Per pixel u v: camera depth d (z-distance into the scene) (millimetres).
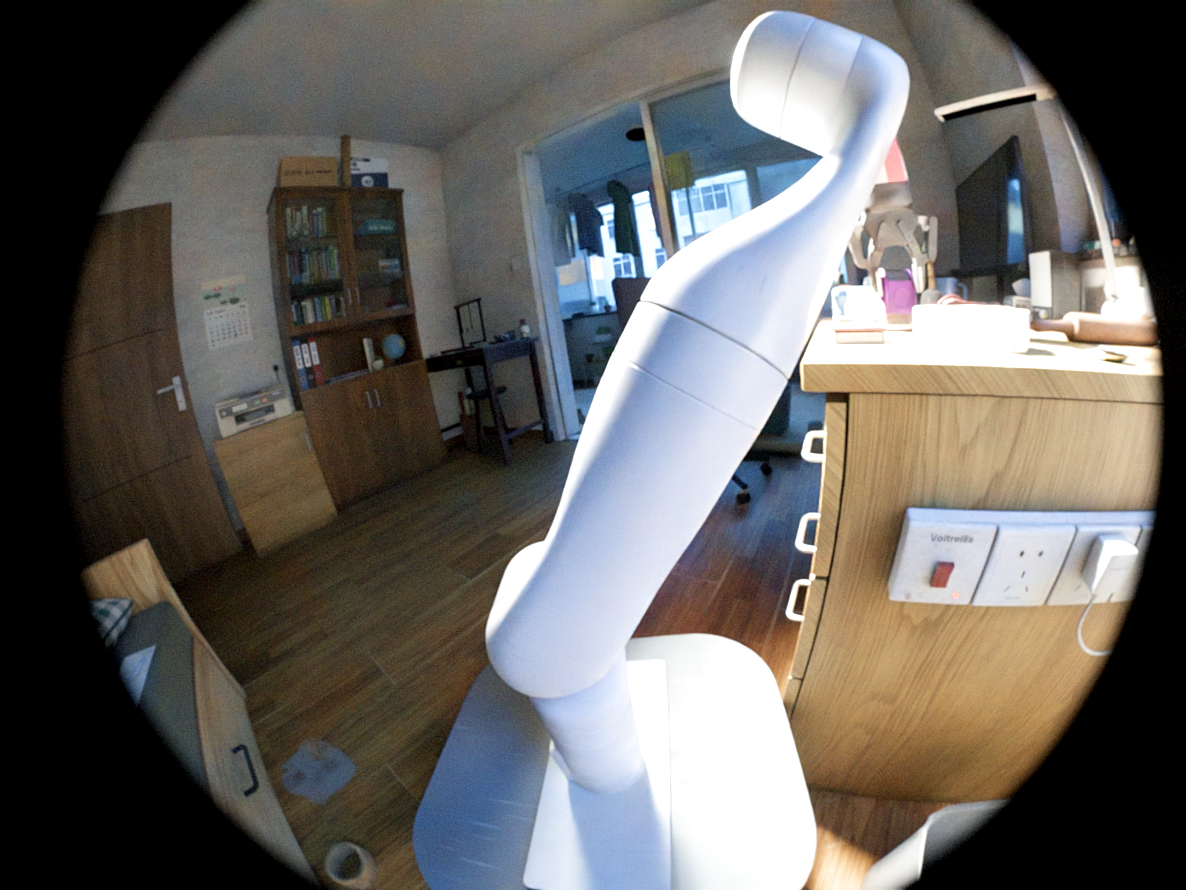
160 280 950
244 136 1222
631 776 297
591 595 190
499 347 2221
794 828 211
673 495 176
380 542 1524
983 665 220
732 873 179
